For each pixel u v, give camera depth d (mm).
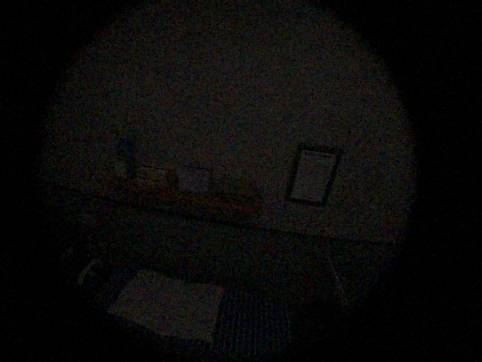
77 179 1045
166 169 810
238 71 717
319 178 816
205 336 723
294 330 1136
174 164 905
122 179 834
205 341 702
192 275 1180
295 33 634
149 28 695
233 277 1129
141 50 733
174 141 862
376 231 874
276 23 631
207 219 994
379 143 725
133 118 851
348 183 810
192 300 894
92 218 1121
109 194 1041
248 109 764
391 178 767
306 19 607
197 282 1006
